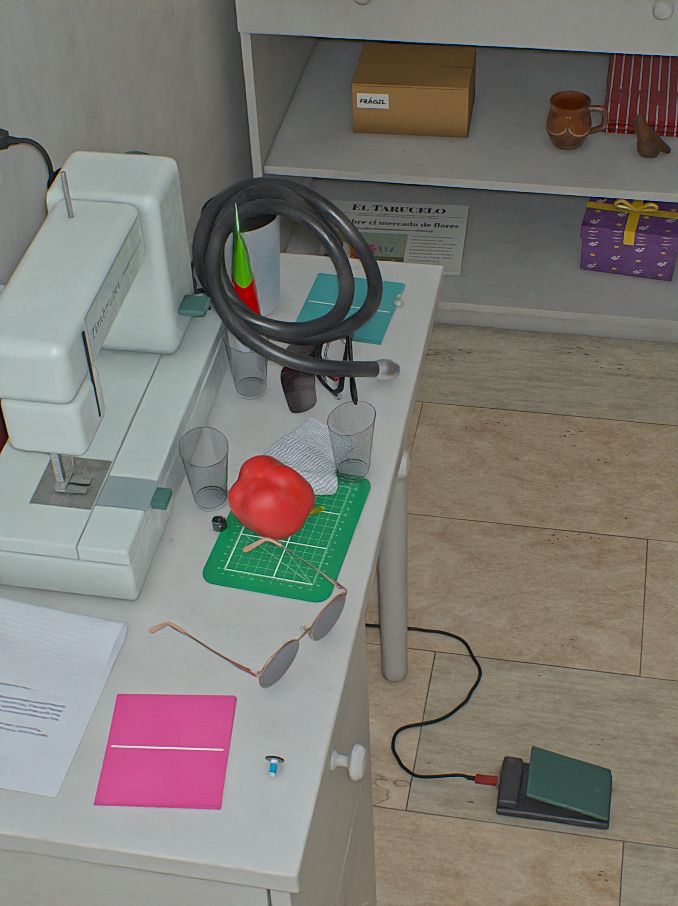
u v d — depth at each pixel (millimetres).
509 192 3160
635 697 2270
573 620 2389
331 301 1786
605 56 3024
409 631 2385
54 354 1301
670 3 2347
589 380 2829
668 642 2347
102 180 1495
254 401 1659
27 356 1306
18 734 1330
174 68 2391
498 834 2101
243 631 1410
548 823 2111
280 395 1665
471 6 2442
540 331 2944
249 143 2924
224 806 1266
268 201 1674
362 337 1732
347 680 1381
